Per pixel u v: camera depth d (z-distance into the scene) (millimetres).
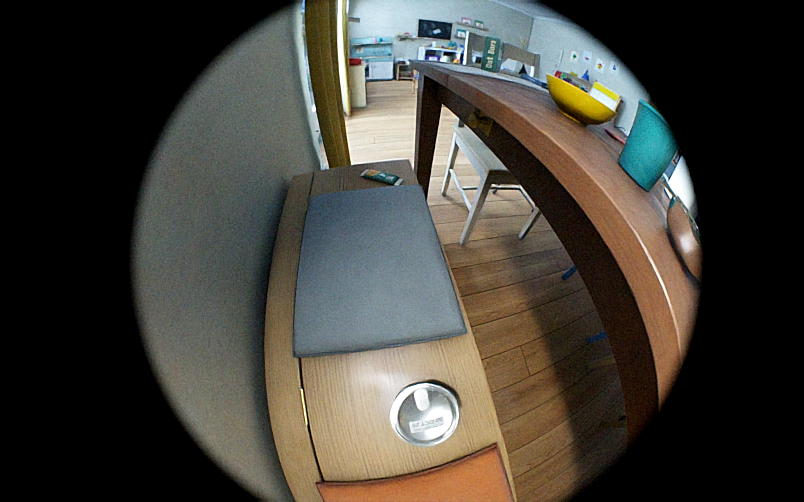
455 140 870
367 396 279
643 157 109
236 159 288
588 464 399
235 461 112
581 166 118
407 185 503
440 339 337
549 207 238
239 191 310
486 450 223
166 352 96
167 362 91
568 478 383
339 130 910
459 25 2353
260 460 164
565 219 215
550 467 447
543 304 865
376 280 352
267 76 333
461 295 871
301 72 600
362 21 2048
